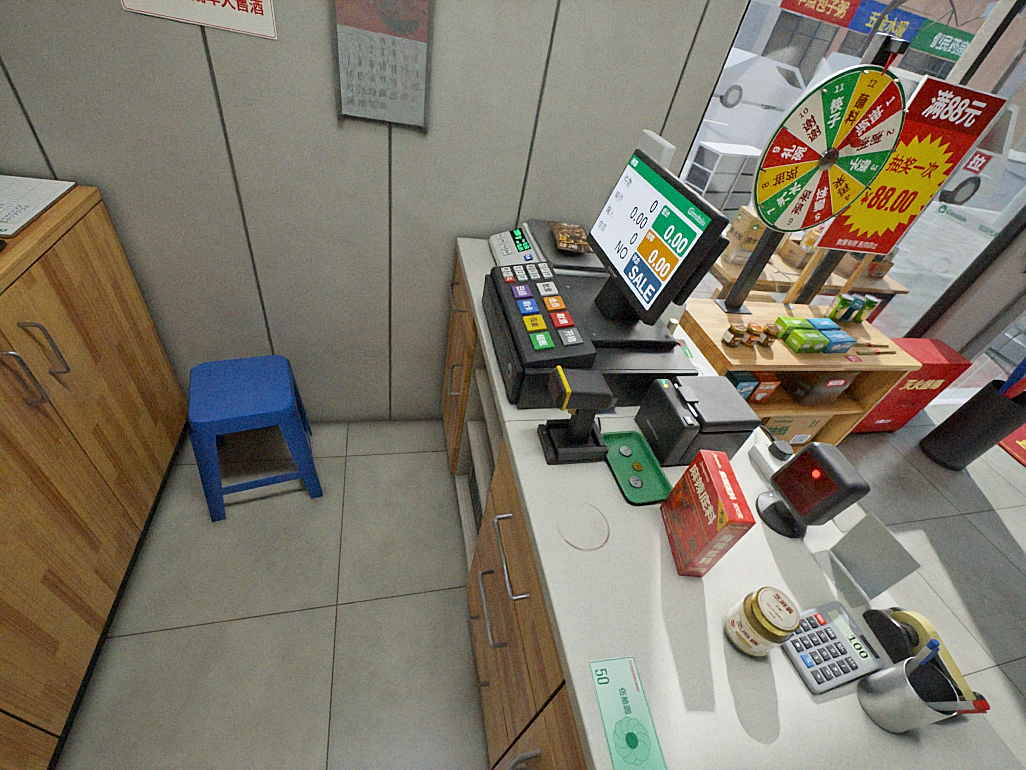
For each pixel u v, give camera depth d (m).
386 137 1.273
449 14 1.121
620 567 0.740
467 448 1.665
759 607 0.633
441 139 1.308
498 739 1.045
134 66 1.056
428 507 1.761
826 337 1.790
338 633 1.385
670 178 0.902
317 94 1.170
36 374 0.969
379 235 1.457
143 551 1.444
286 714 1.220
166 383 1.548
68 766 1.071
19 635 0.916
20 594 0.919
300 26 1.074
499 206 1.482
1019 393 2.277
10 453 0.899
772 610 0.633
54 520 1.016
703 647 0.672
